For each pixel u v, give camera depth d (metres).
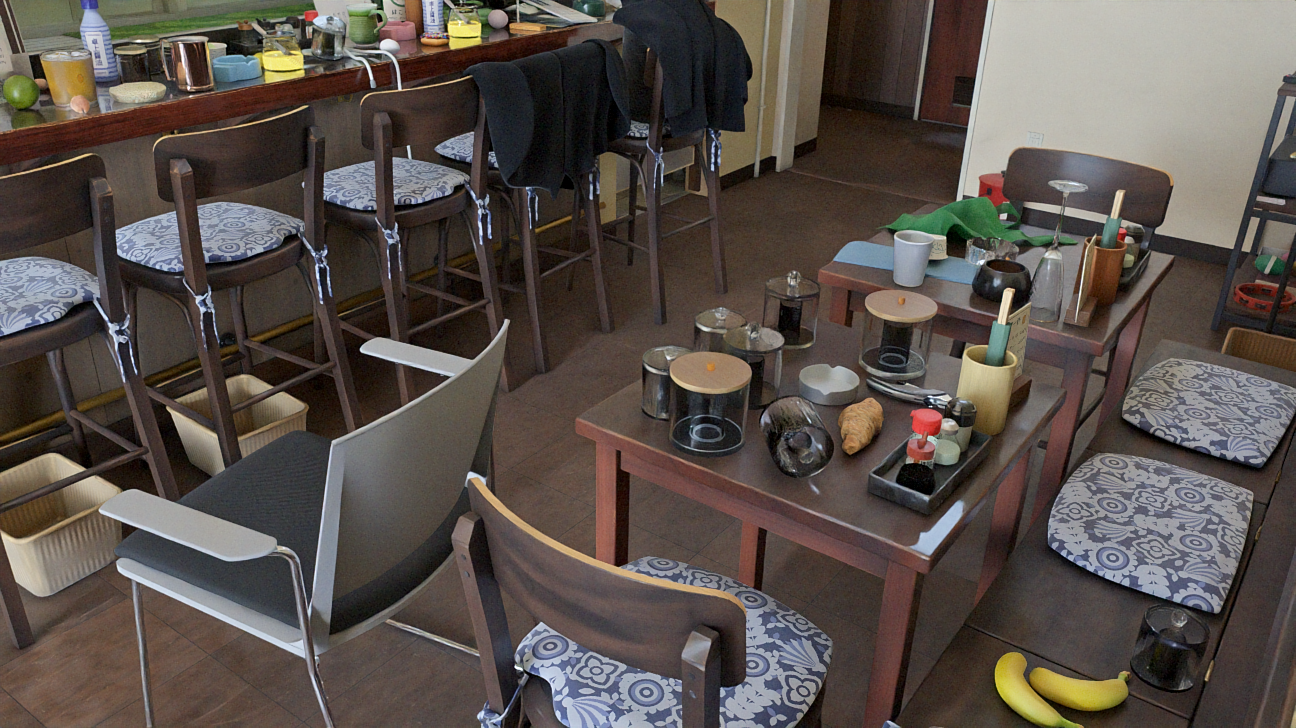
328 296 2.646
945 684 1.539
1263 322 3.651
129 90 2.451
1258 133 4.105
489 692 1.478
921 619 2.320
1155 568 1.744
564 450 2.927
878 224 4.716
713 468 1.549
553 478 2.798
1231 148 4.178
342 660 2.168
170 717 2.020
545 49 3.482
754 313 2.060
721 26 3.495
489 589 1.377
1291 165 3.551
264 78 2.726
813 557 2.513
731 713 1.406
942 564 2.499
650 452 1.603
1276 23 3.944
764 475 1.535
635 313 3.779
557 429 3.030
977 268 2.299
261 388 2.883
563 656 1.497
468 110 2.811
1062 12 4.370
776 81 5.256
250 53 2.976
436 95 2.680
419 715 2.038
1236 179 4.206
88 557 2.374
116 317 2.191
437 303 3.510
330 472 1.386
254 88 2.651
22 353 2.068
